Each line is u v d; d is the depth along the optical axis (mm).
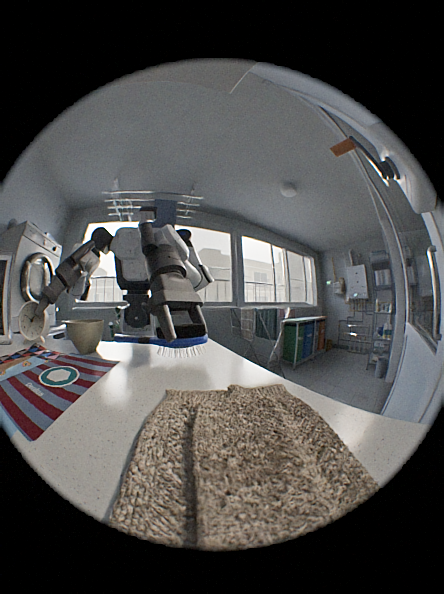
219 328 1757
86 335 203
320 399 102
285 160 726
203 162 854
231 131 506
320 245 2405
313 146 458
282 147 587
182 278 294
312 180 871
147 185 1050
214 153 749
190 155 756
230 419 87
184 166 883
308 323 2007
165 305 236
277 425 74
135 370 187
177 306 266
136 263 539
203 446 59
